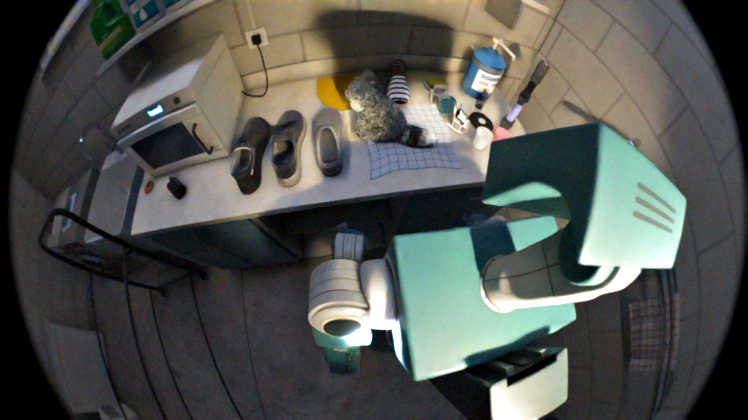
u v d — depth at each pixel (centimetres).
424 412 111.8
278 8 55.8
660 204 6.9
